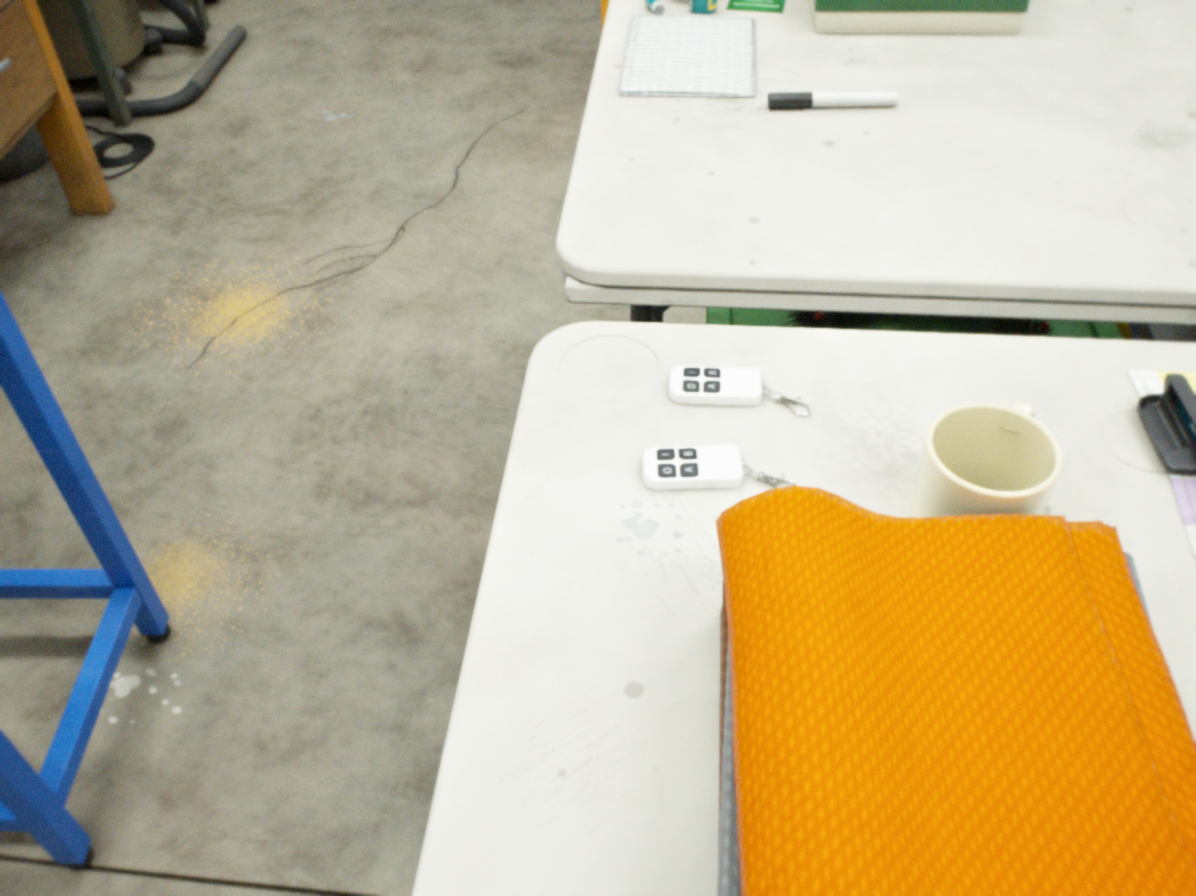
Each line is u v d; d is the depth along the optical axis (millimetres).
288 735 1473
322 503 1777
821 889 445
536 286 2174
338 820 1382
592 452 790
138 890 1324
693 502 751
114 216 2435
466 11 3145
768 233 978
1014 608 572
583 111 2682
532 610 692
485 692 650
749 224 990
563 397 833
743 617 555
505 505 757
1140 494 739
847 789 472
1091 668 544
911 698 526
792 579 553
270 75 2906
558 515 748
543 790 603
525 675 657
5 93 2051
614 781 605
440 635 1581
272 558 1698
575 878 566
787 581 553
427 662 1549
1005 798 497
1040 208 991
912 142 1083
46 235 2392
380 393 1964
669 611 687
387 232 2335
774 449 784
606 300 979
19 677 1556
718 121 1127
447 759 620
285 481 1816
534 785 605
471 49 2961
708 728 626
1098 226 967
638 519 742
